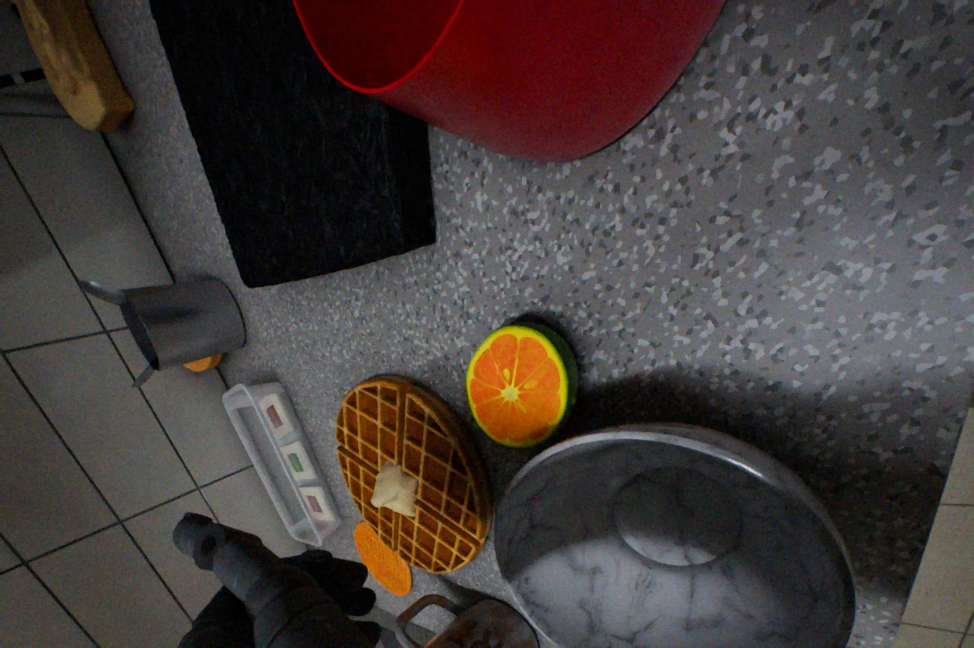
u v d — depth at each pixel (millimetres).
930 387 113
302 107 186
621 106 111
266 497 573
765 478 104
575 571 219
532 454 230
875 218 105
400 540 367
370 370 295
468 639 296
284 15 167
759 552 158
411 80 82
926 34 86
